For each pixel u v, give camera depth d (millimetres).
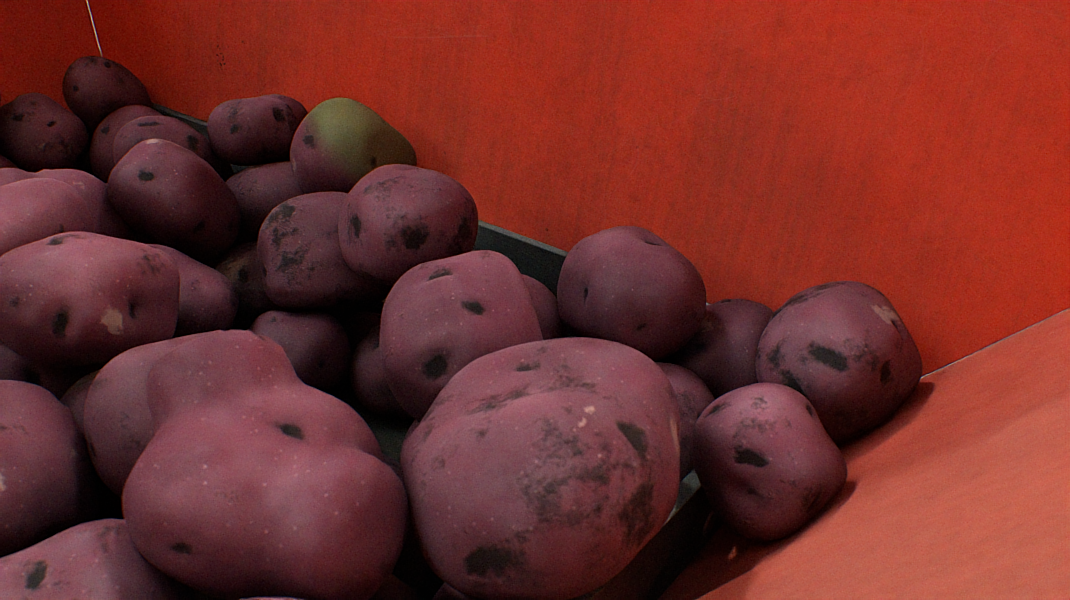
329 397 330
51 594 275
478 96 574
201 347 314
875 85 454
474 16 561
